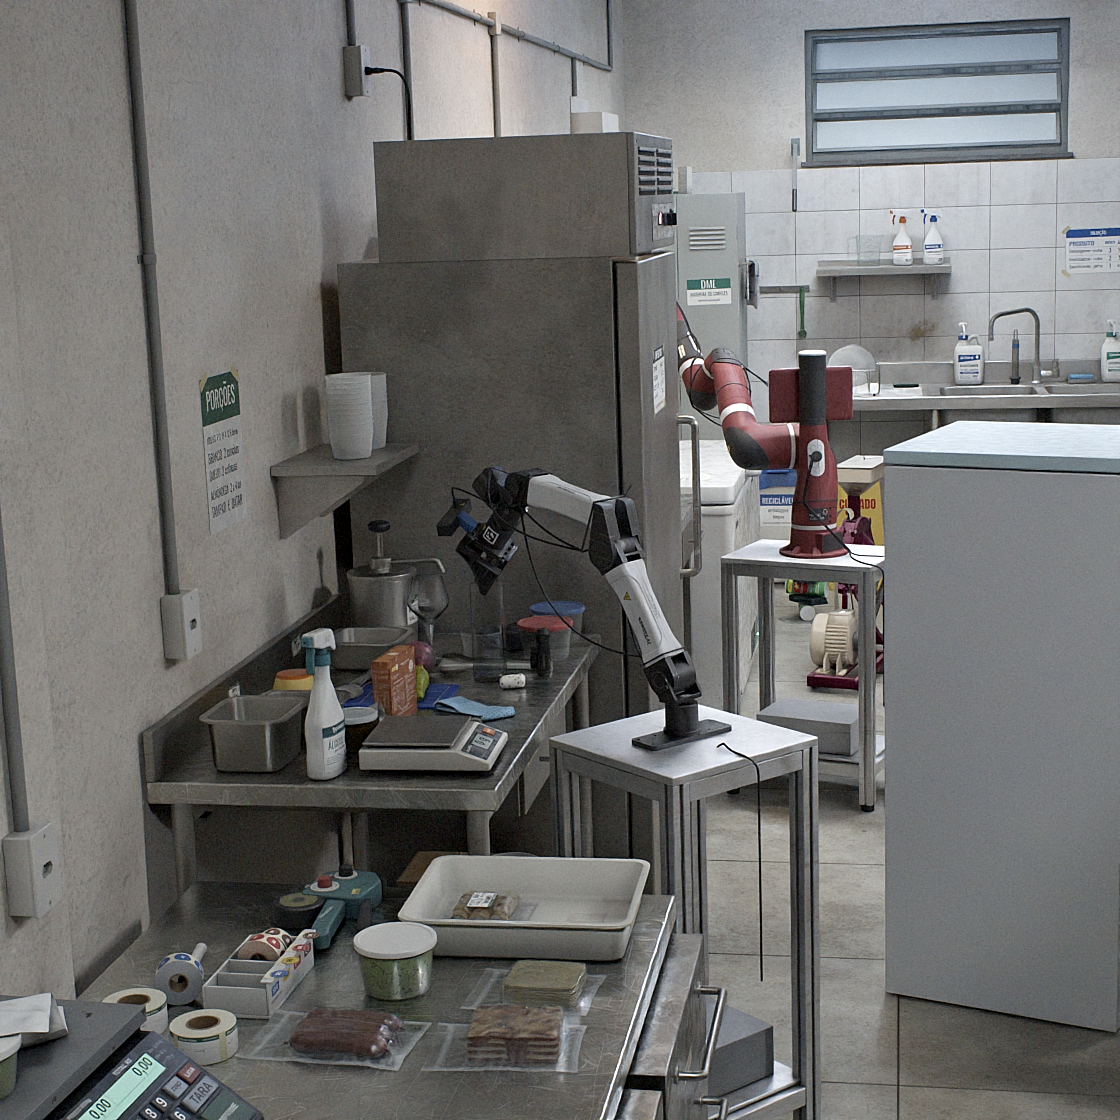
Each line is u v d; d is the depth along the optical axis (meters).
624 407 4.246
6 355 2.597
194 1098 2.175
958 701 4.177
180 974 2.758
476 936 2.886
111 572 3.186
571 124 7.586
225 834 3.722
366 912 3.024
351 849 4.572
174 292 3.462
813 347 9.126
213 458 3.652
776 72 8.920
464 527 3.825
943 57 8.836
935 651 4.181
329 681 3.284
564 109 7.452
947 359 9.029
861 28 8.870
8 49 2.820
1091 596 3.993
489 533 3.797
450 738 3.309
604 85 8.451
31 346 2.894
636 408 4.242
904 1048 4.123
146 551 3.333
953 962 4.295
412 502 4.371
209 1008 2.721
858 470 7.249
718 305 8.708
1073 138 8.750
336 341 4.452
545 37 7.056
